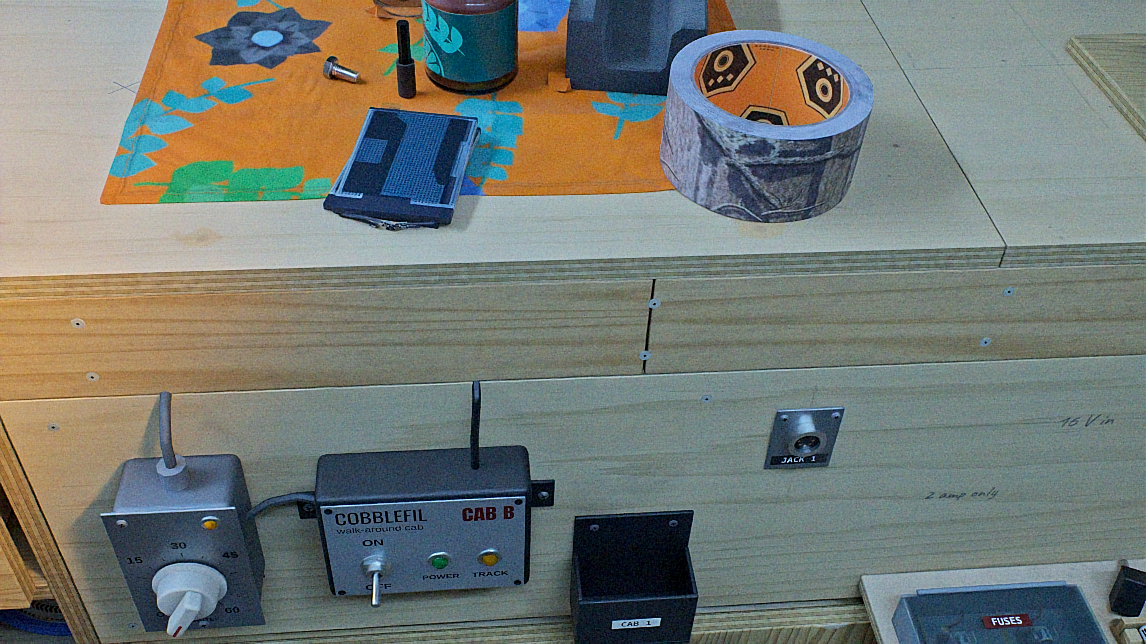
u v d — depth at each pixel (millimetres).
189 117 665
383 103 686
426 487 650
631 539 751
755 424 689
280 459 669
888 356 660
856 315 635
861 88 618
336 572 684
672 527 746
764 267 604
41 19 746
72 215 596
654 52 710
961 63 753
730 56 651
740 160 592
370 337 610
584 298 606
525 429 672
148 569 653
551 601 796
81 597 741
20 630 1029
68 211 598
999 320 648
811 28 780
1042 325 655
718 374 656
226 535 639
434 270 583
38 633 1018
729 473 719
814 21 788
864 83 622
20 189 611
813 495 743
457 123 649
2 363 597
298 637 804
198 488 636
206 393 627
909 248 605
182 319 589
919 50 764
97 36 733
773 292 616
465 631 807
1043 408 705
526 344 625
